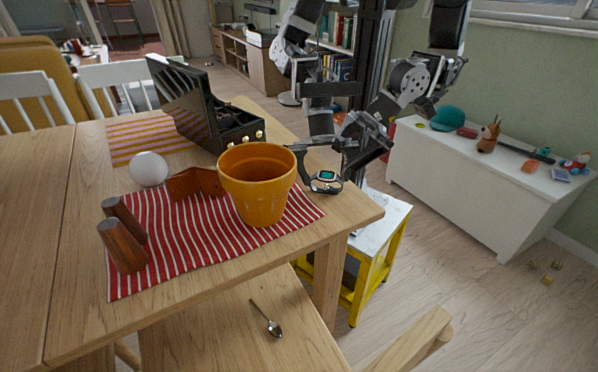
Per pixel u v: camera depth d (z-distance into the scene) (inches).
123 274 17.71
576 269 54.67
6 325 15.27
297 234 20.90
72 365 24.20
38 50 62.35
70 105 69.96
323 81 22.21
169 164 28.45
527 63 54.87
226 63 167.48
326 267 27.51
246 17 161.04
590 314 47.32
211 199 23.96
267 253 19.44
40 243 19.94
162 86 28.13
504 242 53.08
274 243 20.17
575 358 41.78
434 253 57.48
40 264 18.50
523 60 55.28
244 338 26.16
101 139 32.61
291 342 25.91
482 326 45.49
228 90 138.10
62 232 20.81
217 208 23.04
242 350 25.31
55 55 63.95
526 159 52.43
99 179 26.24
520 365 40.94
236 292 29.95
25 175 26.63
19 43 63.18
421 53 22.18
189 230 21.00
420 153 63.77
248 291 30.06
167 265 18.39
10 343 14.53
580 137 51.46
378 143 19.78
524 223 48.85
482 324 45.75
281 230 21.03
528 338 44.04
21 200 23.69
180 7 174.03
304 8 25.72
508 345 43.17
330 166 28.47
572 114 51.43
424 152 62.71
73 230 20.98
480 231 56.75
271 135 33.90
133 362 31.44
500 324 45.78
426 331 10.22
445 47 24.41
